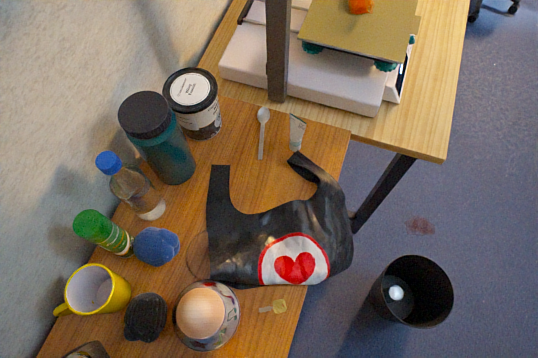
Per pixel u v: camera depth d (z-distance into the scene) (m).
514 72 1.860
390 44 0.749
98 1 0.538
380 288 1.167
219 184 0.734
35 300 0.599
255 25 0.872
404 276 1.402
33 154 0.505
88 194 0.655
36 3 0.441
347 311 1.391
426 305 1.294
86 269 0.586
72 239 0.647
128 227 0.703
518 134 1.704
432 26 0.936
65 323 0.631
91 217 0.540
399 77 0.816
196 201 0.723
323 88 0.787
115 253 0.640
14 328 0.571
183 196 0.728
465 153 1.668
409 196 1.585
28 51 0.449
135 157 0.778
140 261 0.675
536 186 1.591
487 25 2.003
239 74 0.829
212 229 0.687
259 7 0.898
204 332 0.532
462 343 1.334
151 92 0.578
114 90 0.639
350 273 1.452
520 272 1.437
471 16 1.981
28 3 0.431
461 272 1.442
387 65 0.773
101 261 0.676
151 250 0.630
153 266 0.670
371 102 0.769
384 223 1.536
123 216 0.713
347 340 1.348
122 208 0.720
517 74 1.854
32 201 0.529
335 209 0.713
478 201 1.568
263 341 0.612
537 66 1.873
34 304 0.600
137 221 0.708
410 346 1.334
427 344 1.336
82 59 0.541
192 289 0.572
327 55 0.827
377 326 1.366
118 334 0.622
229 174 0.742
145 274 0.664
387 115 0.822
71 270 0.672
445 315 1.132
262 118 0.800
